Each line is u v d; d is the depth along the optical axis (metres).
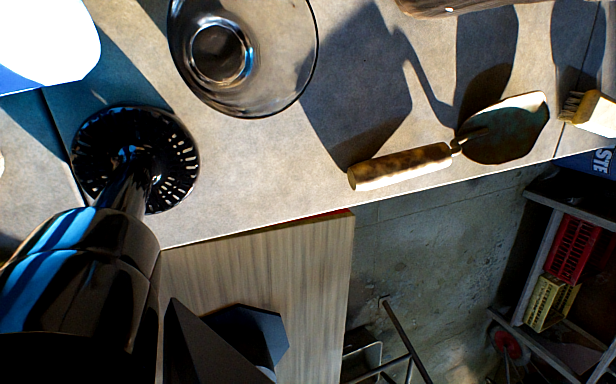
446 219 1.705
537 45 0.380
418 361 1.549
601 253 1.888
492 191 1.772
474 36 0.337
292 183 0.324
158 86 0.241
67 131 0.229
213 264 0.429
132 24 0.218
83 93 0.224
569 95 0.447
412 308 1.943
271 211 0.328
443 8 0.248
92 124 0.234
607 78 0.469
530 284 1.998
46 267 0.075
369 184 0.323
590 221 1.572
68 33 0.148
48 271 0.074
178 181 0.277
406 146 0.364
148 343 0.078
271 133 0.293
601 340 2.020
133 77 0.232
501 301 2.421
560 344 2.374
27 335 0.057
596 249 2.015
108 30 0.214
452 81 0.351
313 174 0.330
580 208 1.624
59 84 0.216
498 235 1.990
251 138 0.288
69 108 0.224
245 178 0.302
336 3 0.267
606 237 1.946
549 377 2.322
